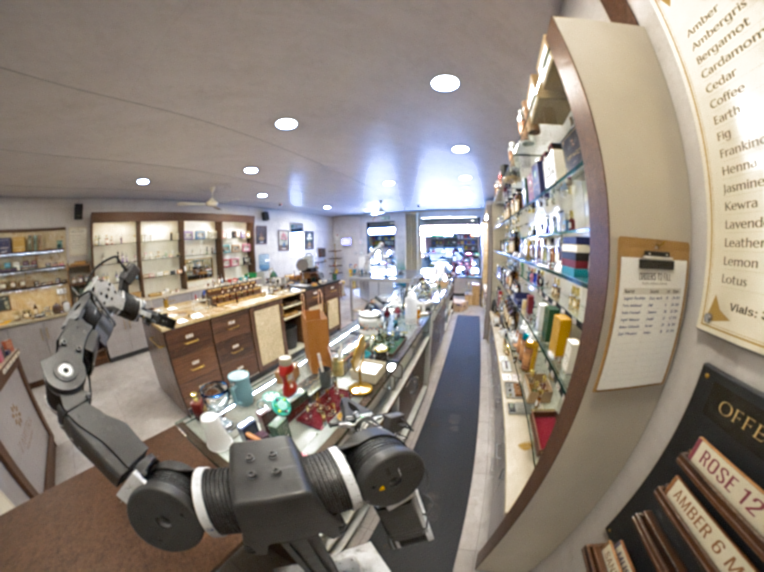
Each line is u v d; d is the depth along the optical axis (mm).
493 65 942
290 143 2136
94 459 99
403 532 244
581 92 288
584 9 287
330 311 3875
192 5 374
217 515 141
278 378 1005
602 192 319
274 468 201
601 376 323
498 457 1044
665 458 165
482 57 894
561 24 247
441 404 2050
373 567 390
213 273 4396
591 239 392
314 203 5724
